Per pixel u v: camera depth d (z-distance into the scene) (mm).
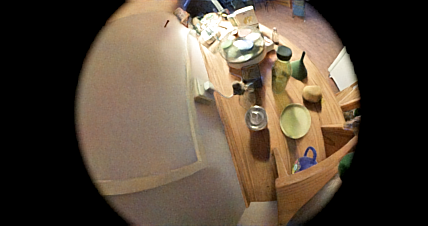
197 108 268
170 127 161
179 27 464
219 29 577
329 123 113
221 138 309
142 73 133
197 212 90
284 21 718
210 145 243
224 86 433
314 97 146
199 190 134
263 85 310
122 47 75
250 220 117
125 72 92
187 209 83
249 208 189
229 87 413
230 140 329
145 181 62
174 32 345
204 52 622
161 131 139
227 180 222
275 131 259
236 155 316
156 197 63
